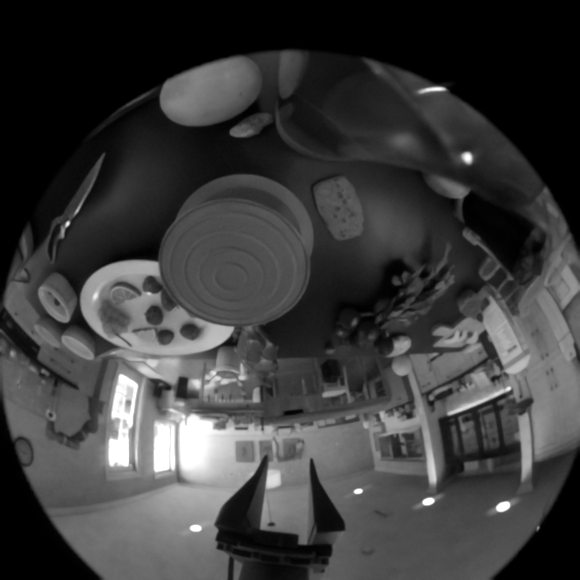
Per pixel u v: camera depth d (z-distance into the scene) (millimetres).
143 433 2242
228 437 3927
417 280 198
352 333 347
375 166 89
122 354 322
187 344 302
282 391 4088
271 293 128
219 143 61
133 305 195
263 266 105
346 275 228
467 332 389
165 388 3359
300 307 282
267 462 144
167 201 95
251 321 155
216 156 72
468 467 1205
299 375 1841
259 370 293
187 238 74
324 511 86
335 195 117
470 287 233
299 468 3813
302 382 3607
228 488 3210
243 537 64
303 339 372
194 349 314
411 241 169
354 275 228
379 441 3554
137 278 157
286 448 4039
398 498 1750
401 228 154
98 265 110
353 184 112
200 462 3409
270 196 87
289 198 97
